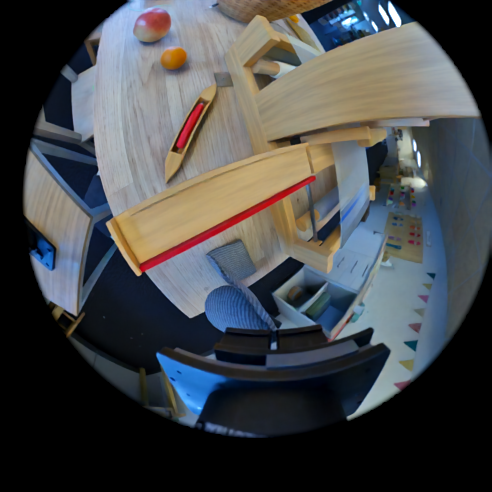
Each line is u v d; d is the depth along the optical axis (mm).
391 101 66
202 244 241
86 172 407
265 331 56
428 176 2301
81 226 114
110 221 70
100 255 489
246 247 294
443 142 916
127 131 141
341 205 248
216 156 240
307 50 170
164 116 175
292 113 169
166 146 188
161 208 106
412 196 2305
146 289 706
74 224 101
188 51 155
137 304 634
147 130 163
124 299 566
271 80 281
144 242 97
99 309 372
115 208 145
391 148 6091
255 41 131
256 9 123
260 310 127
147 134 164
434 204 1682
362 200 332
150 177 180
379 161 4302
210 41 171
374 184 3567
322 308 1094
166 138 186
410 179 3341
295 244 292
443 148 967
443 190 1146
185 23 115
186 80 178
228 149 251
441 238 976
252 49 146
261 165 158
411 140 4806
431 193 1989
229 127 245
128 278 622
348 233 290
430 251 1013
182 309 217
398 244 1608
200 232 128
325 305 1124
